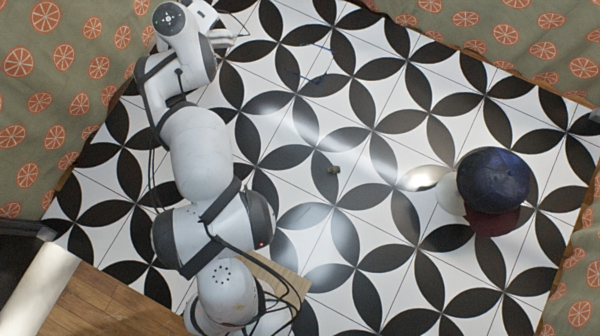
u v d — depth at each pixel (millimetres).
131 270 1268
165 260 635
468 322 1220
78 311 2046
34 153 1173
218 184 620
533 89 1382
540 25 1156
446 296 1237
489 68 1402
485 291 1239
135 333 2019
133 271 1267
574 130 1348
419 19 1395
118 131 1370
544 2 1087
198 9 894
